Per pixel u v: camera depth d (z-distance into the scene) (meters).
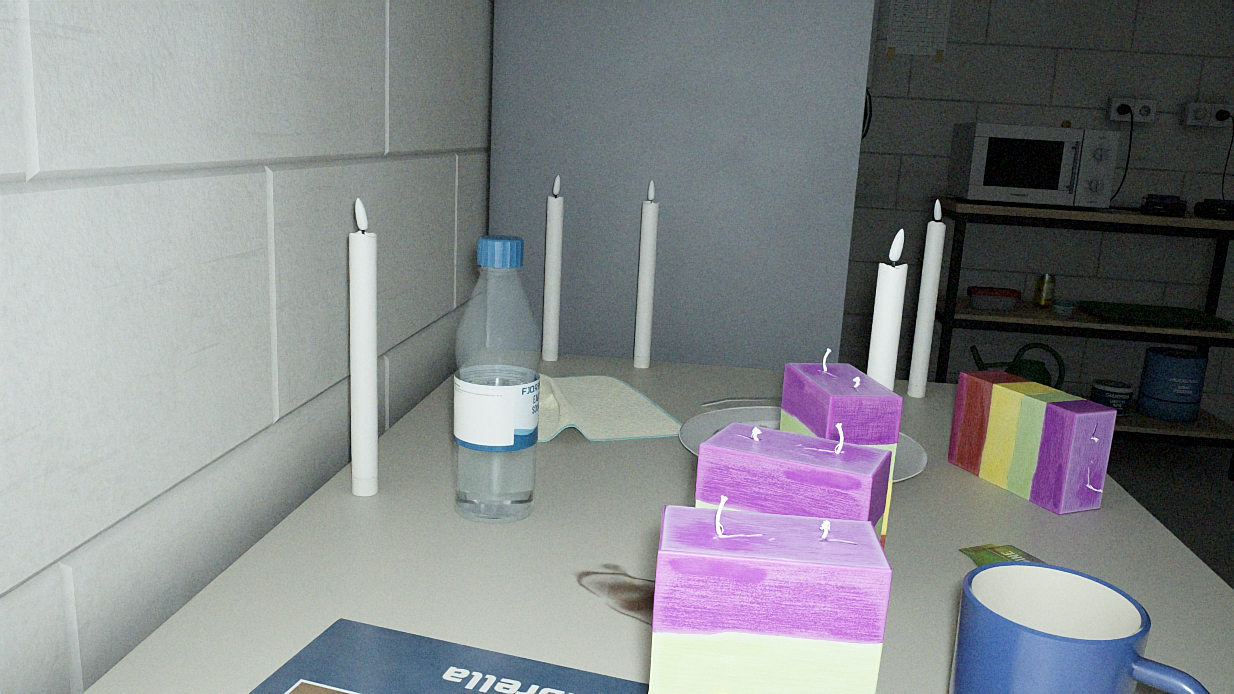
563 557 0.687
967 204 3.110
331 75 0.803
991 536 0.761
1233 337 3.108
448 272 1.194
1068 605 0.480
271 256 0.724
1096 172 3.060
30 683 0.487
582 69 1.298
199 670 0.523
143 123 0.549
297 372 0.782
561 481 0.834
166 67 0.567
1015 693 0.424
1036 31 3.367
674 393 1.132
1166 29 3.314
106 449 0.538
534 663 0.542
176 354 0.603
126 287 0.546
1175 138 3.387
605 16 1.279
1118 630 0.456
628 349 1.374
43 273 0.476
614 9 1.276
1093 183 3.047
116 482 0.550
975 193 3.119
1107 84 3.376
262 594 0.611
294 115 0.740
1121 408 3.305
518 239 0.711
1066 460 0.802
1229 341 3.112
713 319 1.350
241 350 0.686
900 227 3.569
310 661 0.531
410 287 1.052
